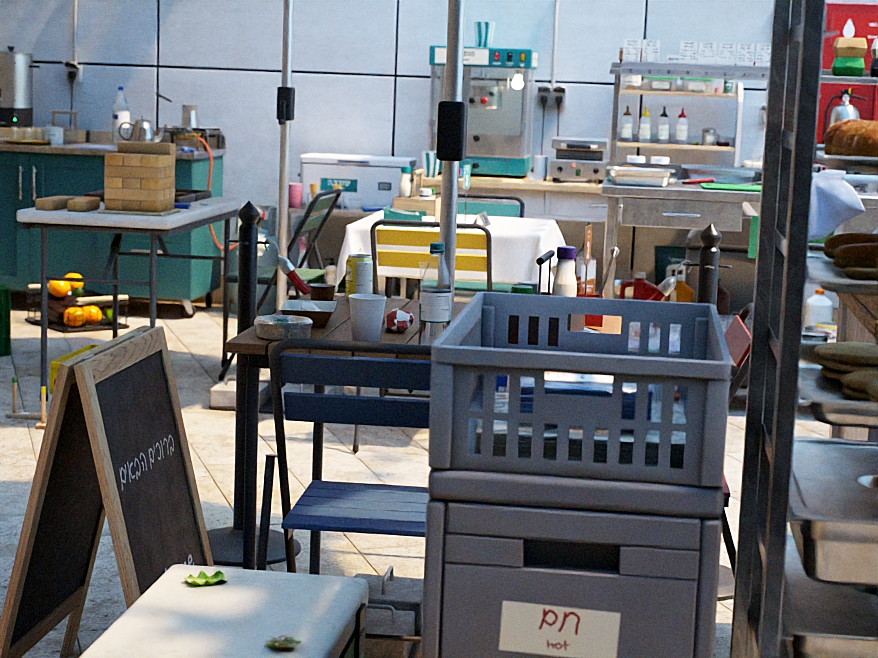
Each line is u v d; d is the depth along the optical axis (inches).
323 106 348.84
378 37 345.21
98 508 137.00
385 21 344.54
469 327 100.94
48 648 142.52
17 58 341.78
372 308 131.95
